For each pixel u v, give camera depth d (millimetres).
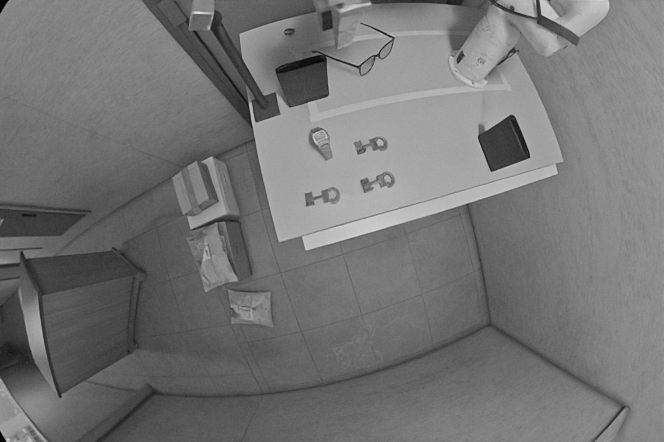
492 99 479
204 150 1243
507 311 1128
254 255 1376
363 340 1365
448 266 1375
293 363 1361
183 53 521
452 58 470
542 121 478
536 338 853
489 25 293
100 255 1122
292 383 1357
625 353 288
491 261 1238
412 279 1373
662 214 190
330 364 1361
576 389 470
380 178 467
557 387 557
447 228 1380
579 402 402
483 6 560
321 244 474
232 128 1143
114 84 453
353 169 474
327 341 1365
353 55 480
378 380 1249
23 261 431
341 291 1372
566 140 514
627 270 333
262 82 479
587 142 427
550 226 706
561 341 661
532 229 825
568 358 599
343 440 810
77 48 232
